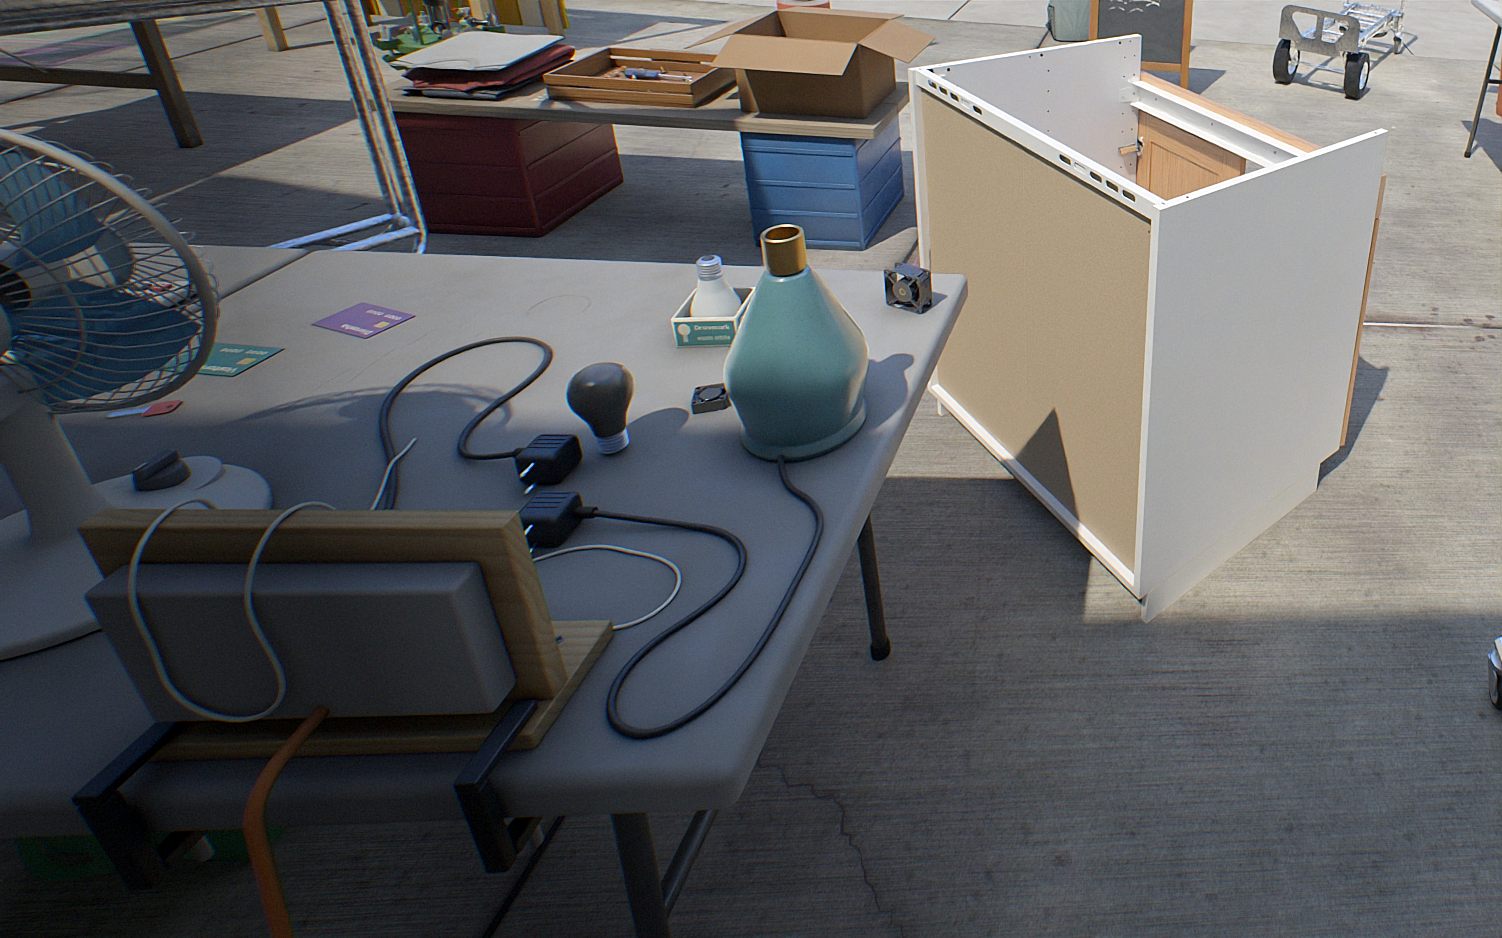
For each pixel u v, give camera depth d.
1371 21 5.734
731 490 0.906
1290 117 4.360
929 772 1.360
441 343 1.066
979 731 1.426
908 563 1.708
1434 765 1.454
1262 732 1.474
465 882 1.171
